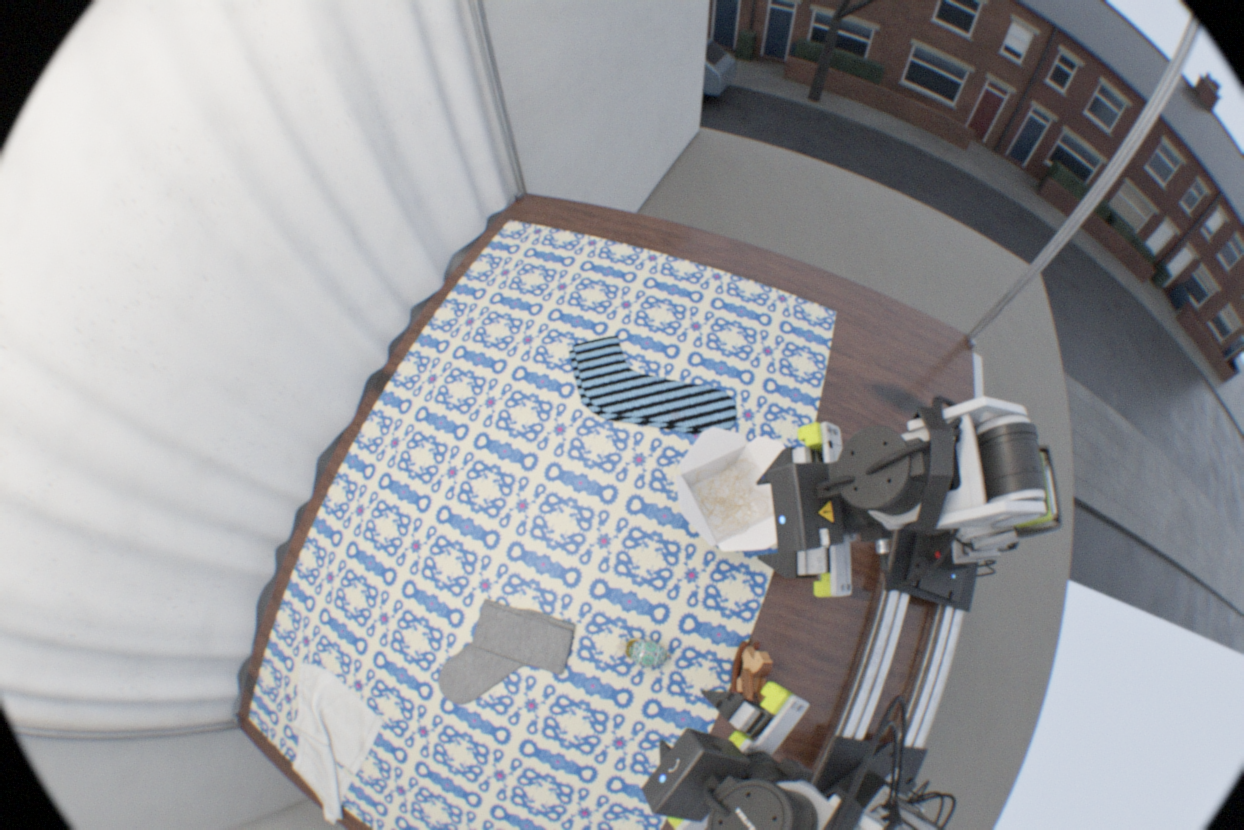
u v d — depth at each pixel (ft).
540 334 2.757
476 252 3.123
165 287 0.983
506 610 2.071
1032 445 0.677
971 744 3.365
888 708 0.729
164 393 1.136
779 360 2.652
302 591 2.068
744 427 2.473
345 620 2.016
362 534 2.233
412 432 2.496
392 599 2.084
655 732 1.819
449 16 1.650
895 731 0.832
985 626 4.021
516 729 1.819
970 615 4.109
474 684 1.900
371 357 2.578
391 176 2.069
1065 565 4.185
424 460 2.421
